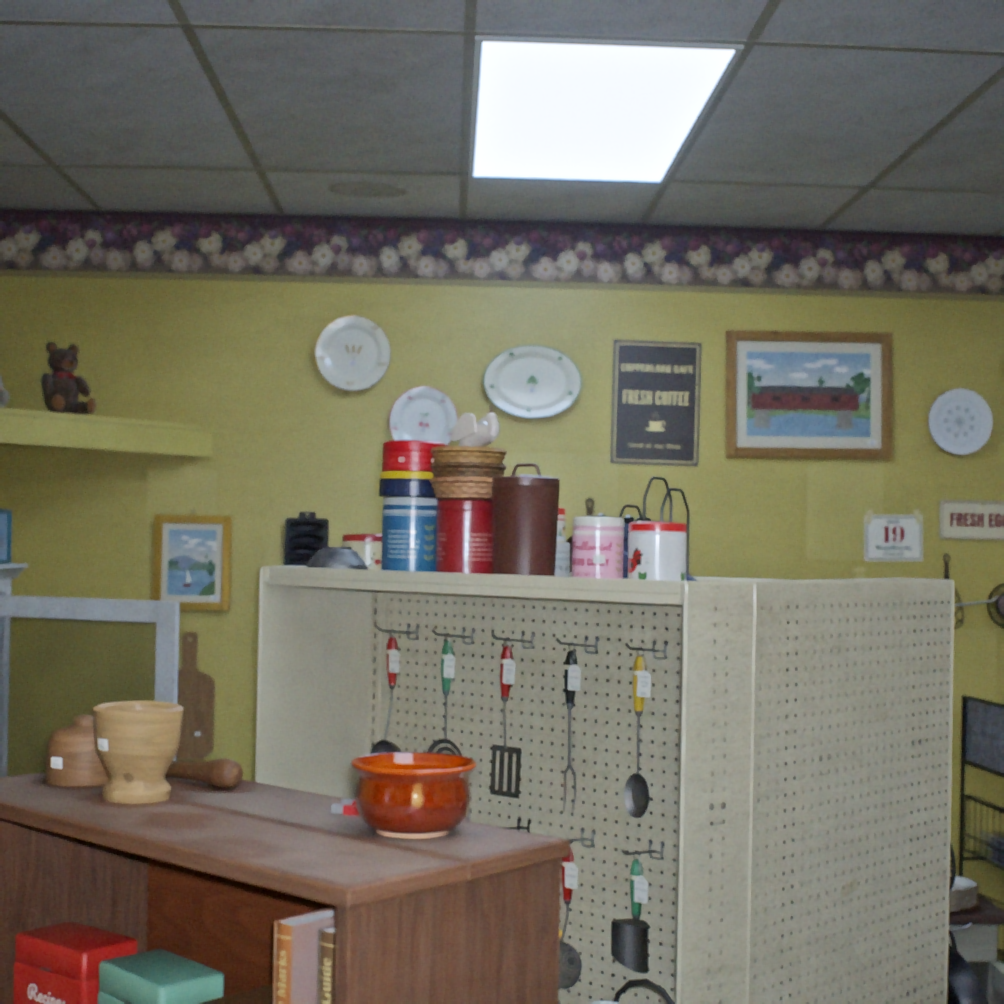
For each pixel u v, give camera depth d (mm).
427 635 2977
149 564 4869
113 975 1717
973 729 4840
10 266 4881
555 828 2747
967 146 3944
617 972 2643
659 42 3167
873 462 4970
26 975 1836
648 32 3129
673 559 2312
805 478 4959
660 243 4964
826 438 4958
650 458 4939
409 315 4926
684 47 3175
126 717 1742
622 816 2649
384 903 1395
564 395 4913
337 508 4898
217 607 4857
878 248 4991
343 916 1364
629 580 2296
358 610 3055
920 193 4476
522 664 2813
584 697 2714
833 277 4983
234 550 4881
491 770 2777
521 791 2803
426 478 2658
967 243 5004
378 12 3040
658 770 2602
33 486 4863
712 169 4253
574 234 4954
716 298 4967
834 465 4964
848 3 2929
